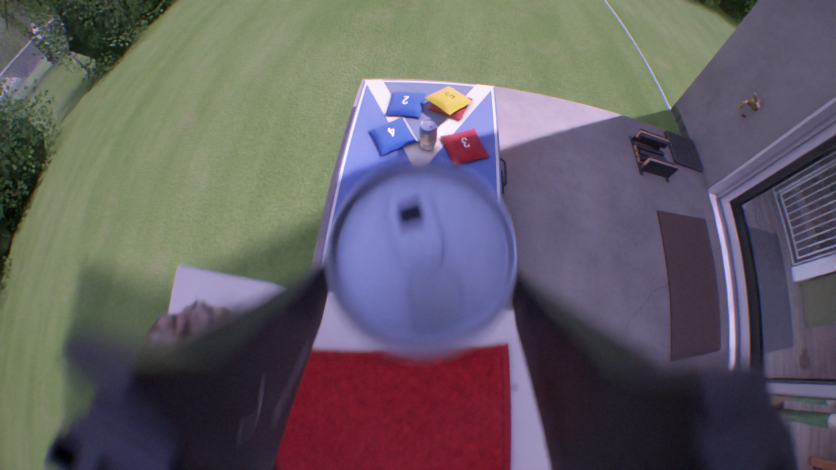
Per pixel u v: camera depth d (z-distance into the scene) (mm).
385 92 1218
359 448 290
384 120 1163
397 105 1152
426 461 284
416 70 1565
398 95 1172
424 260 84
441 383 316
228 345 52
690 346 944
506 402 305
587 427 52
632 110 1485
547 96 1401
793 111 529
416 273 84
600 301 1054
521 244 1140
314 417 302
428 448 290
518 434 294
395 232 85
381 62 1601
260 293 357
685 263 1076
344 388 315
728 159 1020
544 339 77
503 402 305
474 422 299
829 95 340
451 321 82
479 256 85
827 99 353
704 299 1010
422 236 85
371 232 87
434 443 292
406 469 280
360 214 88
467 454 285
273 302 71
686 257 1085
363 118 1171
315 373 320
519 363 323
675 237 1121
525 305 90
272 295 75
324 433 296
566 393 63
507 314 344
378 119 1166
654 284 1062
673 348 952
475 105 1182
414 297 82
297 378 79
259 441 56
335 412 305
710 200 1195
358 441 293
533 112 1360
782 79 544
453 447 289
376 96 1212
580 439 54
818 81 371
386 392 313
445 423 300
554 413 67
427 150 1108
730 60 840
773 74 587
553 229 1157
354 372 321
